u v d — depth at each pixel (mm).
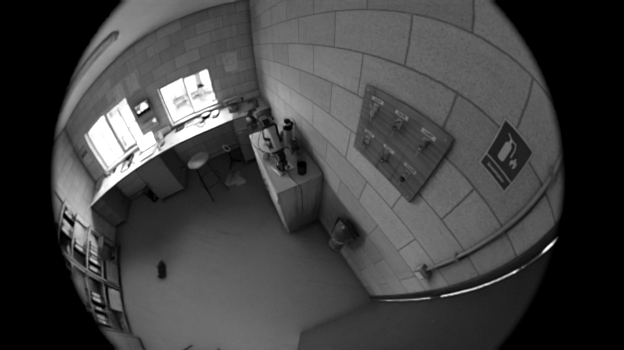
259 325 1136
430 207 495
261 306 1285
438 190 443
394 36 332
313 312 1262
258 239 1797
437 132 369
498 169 207
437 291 480
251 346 948
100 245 790
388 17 296
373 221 905
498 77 114
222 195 2202
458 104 274
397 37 326
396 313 642
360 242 1158
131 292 891
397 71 408
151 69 1091
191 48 1285
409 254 672
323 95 876
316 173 1321
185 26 973
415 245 618
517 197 147
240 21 1354
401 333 388
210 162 2673
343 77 660
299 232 1867
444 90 295
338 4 406
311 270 1570
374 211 863
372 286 1212
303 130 1360
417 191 525
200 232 1799
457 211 379
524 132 95
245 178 2414
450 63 231
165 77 1333
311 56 787
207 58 1538
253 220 1960
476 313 151
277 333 1090
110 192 1363
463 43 155
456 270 390
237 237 1799
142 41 666
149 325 675
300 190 1321
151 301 969
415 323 399
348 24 449
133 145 1624
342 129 857
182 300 1152
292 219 1626
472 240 322
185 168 2498
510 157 160
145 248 1476
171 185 2002
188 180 2393
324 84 817
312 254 1690
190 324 965
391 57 395
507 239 175
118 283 804
